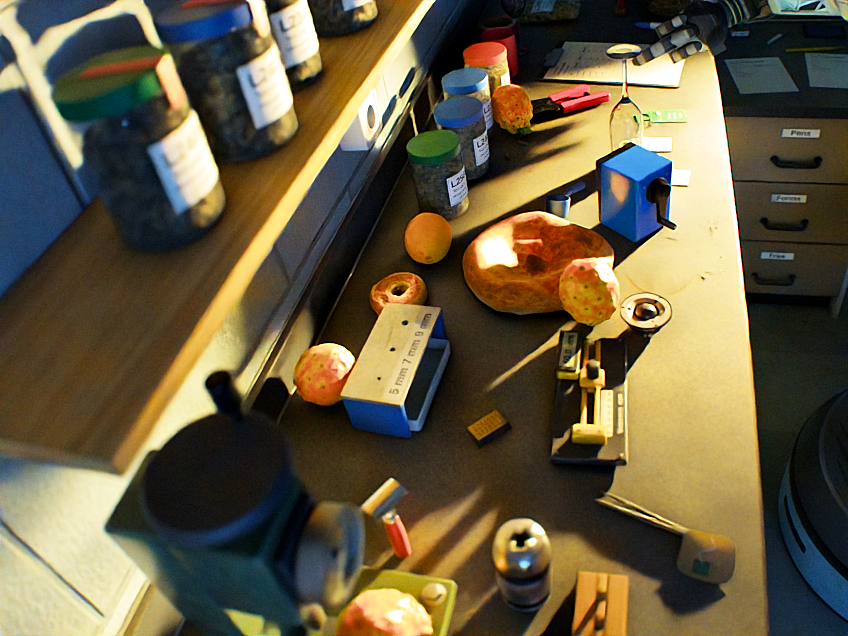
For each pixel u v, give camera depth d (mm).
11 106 524
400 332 930
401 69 1384
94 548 638
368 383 872
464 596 719
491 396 914
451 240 1125
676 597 677
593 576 690
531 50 1697
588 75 1539
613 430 823
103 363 444
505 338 988
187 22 524
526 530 647
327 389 887
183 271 505
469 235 1177
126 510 501
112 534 494
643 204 1049
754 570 681
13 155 530
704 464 784
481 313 1033
